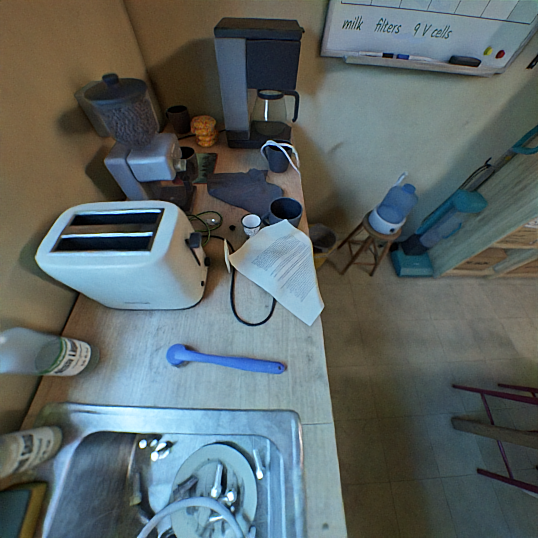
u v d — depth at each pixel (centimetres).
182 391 37.5
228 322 44.5
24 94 34.4
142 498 42.2
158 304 41.1
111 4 53.6
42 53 36.9
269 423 35.2
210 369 39.6
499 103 81.6
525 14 58.5
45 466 30.6
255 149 78.8
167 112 76.8
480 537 85.1
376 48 67.8
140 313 44.8
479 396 115.5
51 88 39.2
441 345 130.9
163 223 33.1
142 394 36.9
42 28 36.5
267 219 59.7
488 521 87.8
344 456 101.2
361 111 87.3
